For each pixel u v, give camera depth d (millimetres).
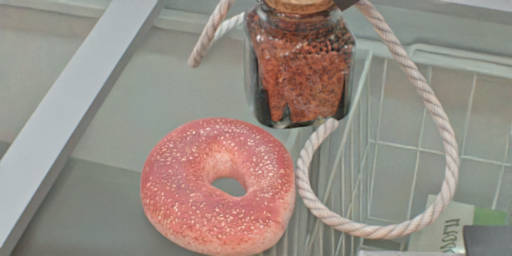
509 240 484
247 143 544
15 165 540
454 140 538
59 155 549
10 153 547
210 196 514
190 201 510
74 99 586
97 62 615
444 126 540
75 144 570
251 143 544
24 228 517
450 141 538
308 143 571
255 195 518
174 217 507
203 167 534
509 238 485
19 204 515
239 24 675
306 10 551
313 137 575
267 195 518
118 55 621
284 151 545
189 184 518
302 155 563
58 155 547
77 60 617
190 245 507
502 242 483
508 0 702
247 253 505
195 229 502
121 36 637
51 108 579
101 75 604
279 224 512
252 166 534
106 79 601
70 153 564
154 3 668
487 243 482
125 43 631
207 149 541
